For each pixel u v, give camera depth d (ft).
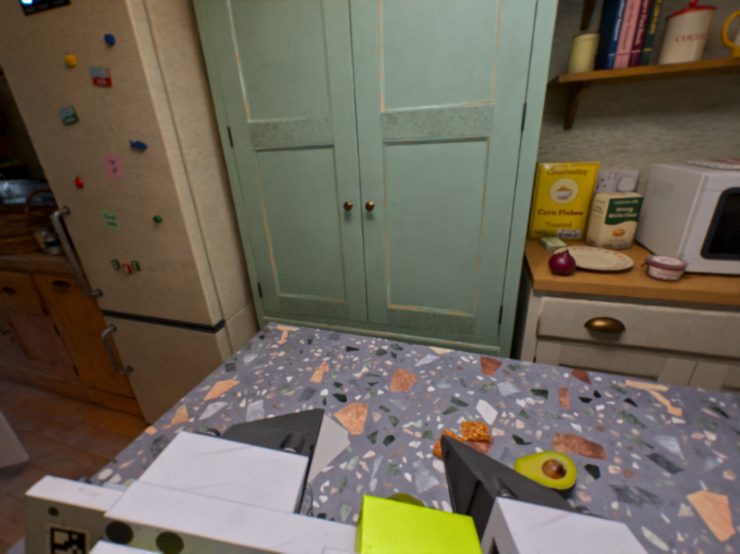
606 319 3.134
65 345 5.718
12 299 5.548
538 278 3.203
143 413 5.313
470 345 3.565
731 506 1.752
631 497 1.822
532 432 2.242
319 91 3.122
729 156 3.669
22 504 4.425
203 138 3.659
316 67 3.050
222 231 4.034
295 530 0.268
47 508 0.289
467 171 2.986
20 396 6.415
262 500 0.291
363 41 2.823
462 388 2.660
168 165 3.302
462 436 2.234
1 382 6.846
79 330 5.351
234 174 3.714
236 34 3.152
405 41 2.756
